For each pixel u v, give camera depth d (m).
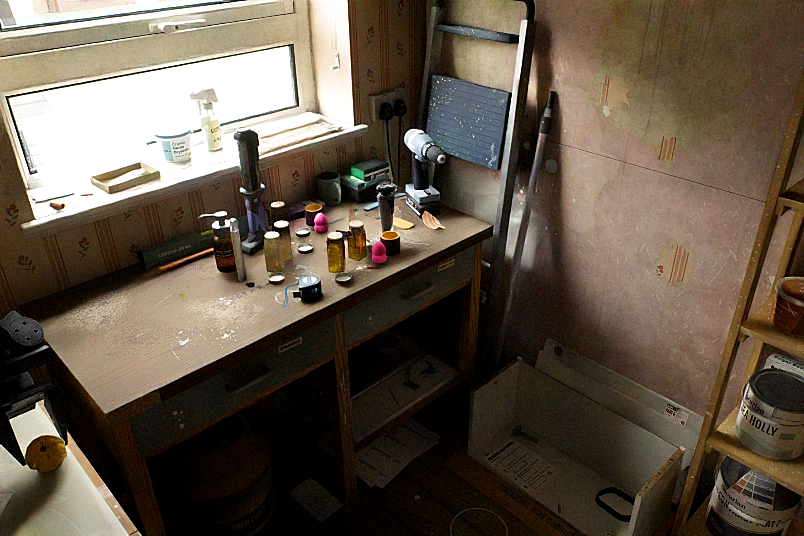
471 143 2.142
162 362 1.425
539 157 2.029
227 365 1.457
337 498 2.097
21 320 1.145
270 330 1.525
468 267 2.025
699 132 1.693
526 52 1.932
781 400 1.559
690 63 1.648
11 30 1.613
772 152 1.582
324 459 2.241
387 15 2.117
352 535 1.976
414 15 2.197
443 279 1.956
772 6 1.472
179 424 1.458
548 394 2.190
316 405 2.124
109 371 1.400
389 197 1.825
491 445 2.264
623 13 1.728
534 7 1.888
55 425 1.187
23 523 1.064
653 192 1.849
